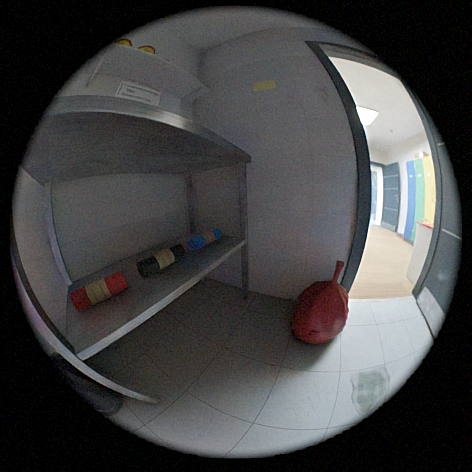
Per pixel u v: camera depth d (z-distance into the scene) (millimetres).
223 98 591
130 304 225
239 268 896
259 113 544
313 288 474
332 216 538
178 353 406
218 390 243
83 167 187
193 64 463
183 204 843
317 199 557
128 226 513
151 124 175
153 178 607
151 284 320
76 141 75
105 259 398
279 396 193
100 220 372
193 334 537
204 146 370
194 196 920
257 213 731
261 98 498
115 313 181
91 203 319
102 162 236
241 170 607
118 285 242
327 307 379
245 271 757
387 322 271
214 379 296
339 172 461
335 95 289
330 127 400
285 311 674
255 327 588
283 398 179
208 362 382
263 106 516
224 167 748
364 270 857
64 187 173
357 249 484
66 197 193
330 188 509
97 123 81
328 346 362
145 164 419
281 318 626
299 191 591
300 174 564
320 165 500
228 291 911
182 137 278
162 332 513
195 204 935
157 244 686
